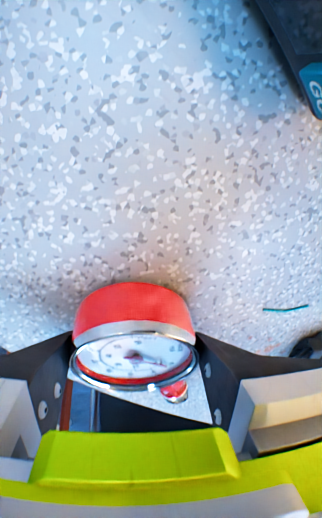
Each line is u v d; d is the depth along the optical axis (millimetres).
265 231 112
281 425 63
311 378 70
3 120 69
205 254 115
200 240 110
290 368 79
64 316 128
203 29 62
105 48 62
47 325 131
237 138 85
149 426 412
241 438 65
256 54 68
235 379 75
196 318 143
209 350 104
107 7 55
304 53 52
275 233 113
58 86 67
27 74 63
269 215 107
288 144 88
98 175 87
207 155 88
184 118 79
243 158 90
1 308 119
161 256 113
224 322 149
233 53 67
